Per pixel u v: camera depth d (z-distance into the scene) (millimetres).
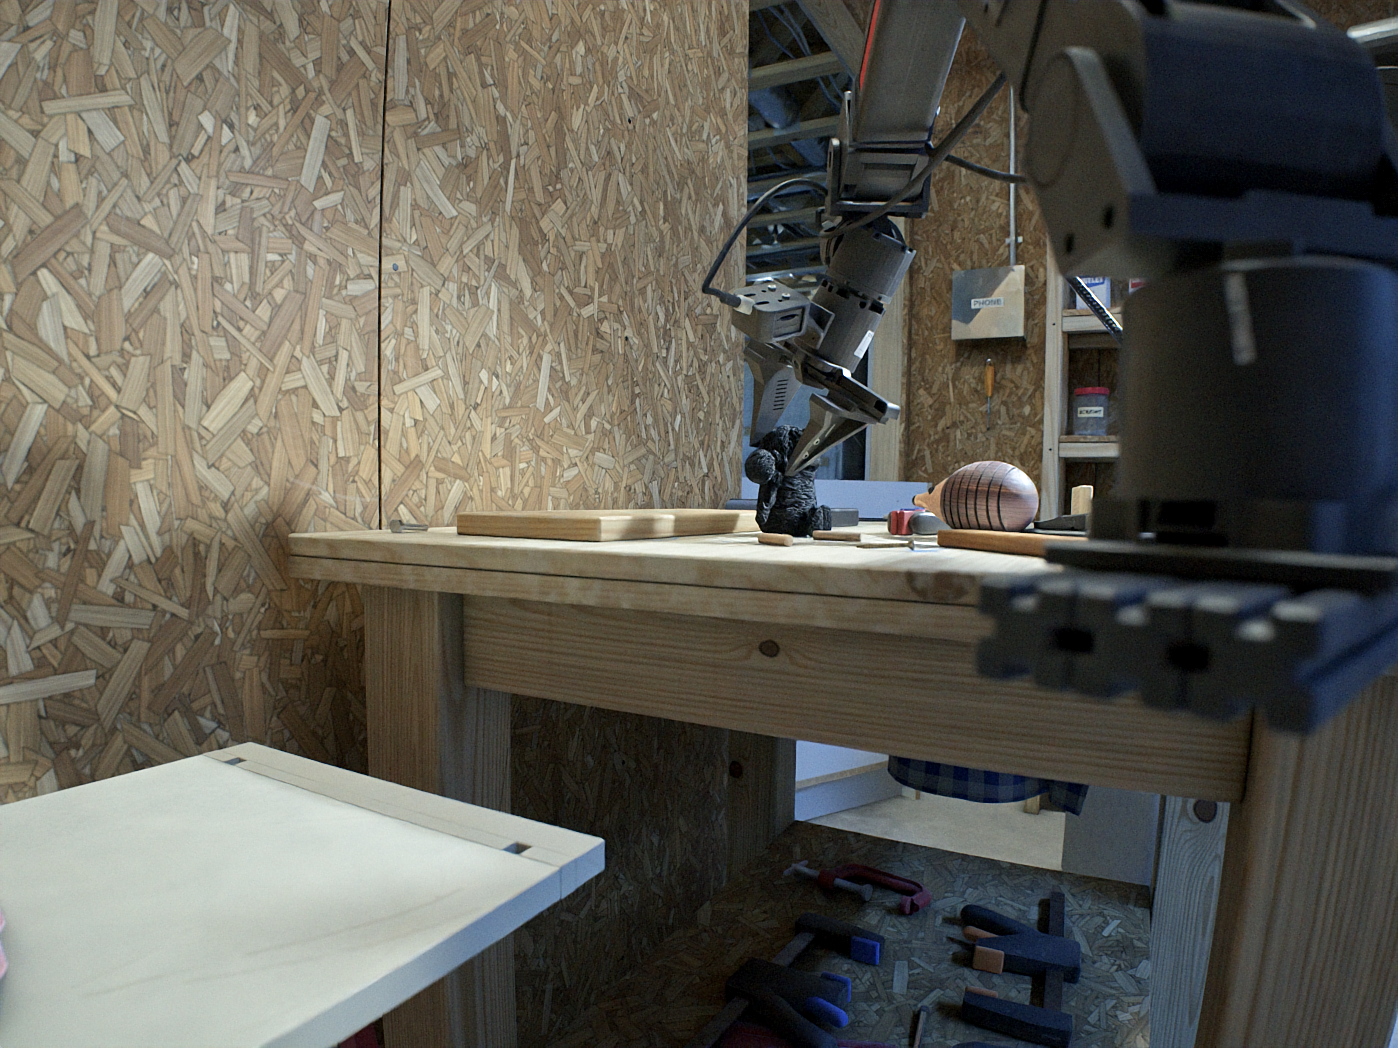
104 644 551
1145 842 1456
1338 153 166
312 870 355
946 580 412
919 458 2523
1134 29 167
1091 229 174
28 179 482
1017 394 2376
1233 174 172
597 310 1060
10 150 469
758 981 870
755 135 3380
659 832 1270
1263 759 386
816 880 1160
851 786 2178
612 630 597
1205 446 161
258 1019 246
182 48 564
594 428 1067
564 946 1061
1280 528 150
